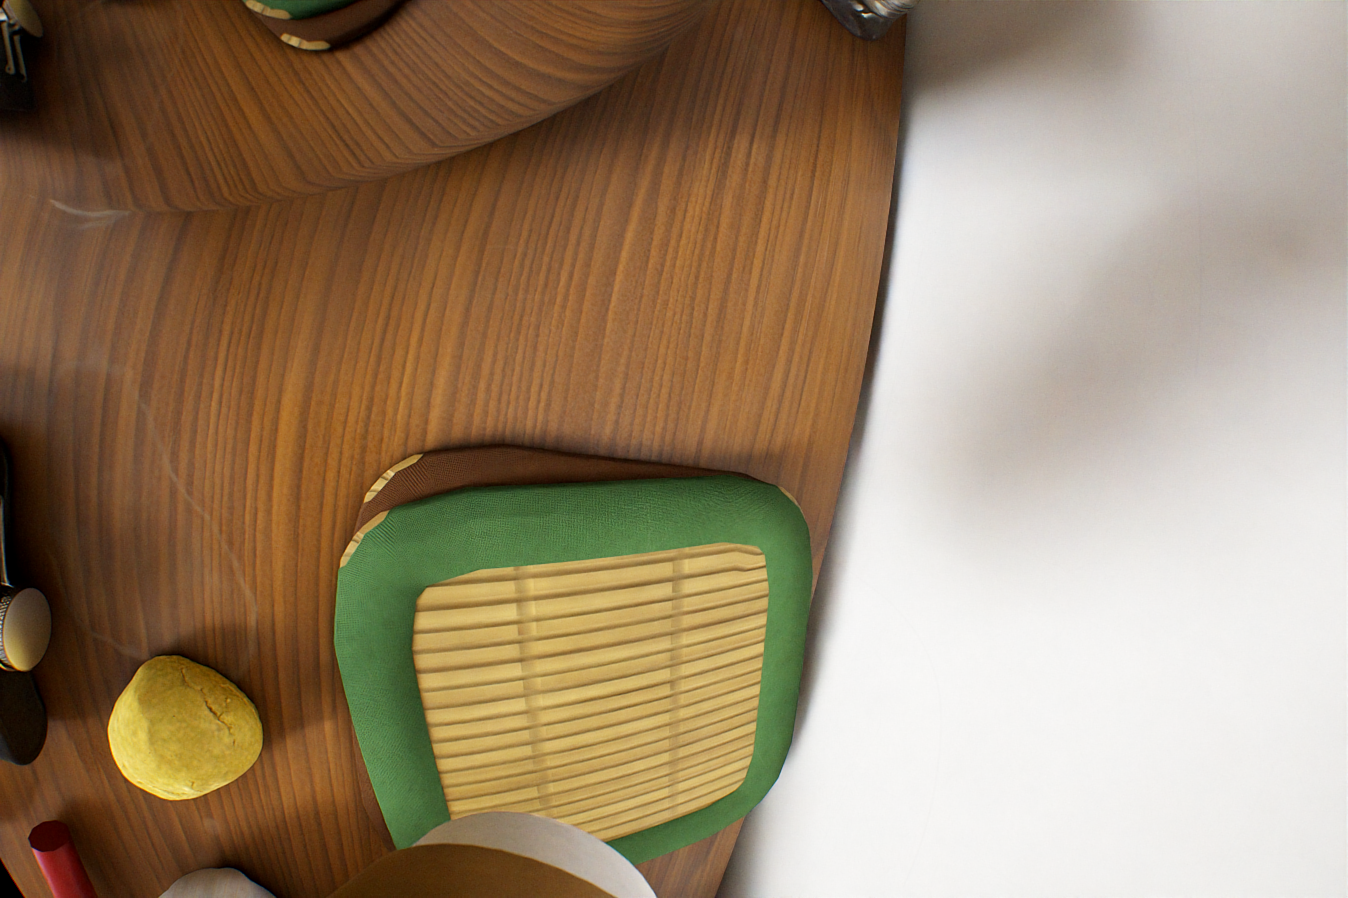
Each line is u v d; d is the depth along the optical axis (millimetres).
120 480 67
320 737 97
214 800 77
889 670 163
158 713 60
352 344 99
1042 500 129
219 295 79
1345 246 54
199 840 72
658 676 141
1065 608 115
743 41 144
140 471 71
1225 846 53
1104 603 105
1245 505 77
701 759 154
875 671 168
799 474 174
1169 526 94
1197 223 92
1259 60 66
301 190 60
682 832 153
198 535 80
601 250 129
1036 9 139
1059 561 120
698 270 145
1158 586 93
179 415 76
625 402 137
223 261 78
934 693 144
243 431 86
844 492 203
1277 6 54
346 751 101
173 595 76
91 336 60
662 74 131
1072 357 127
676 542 139
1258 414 76
